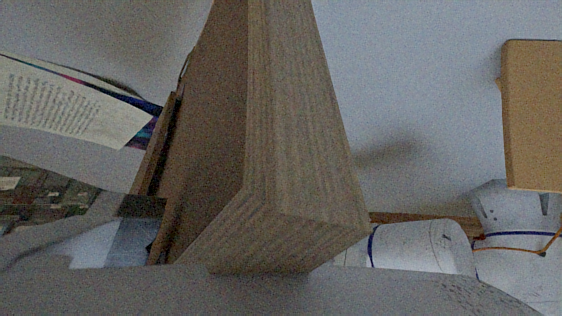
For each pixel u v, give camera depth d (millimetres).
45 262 56
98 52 356
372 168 683
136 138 556
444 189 833
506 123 303
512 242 720
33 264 55
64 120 502
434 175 722
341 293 61
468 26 303
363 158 625
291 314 51
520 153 293
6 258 55
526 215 721
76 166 702
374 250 424
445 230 375
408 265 385
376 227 459
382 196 925
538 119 303
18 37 349
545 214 724
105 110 464
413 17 290
